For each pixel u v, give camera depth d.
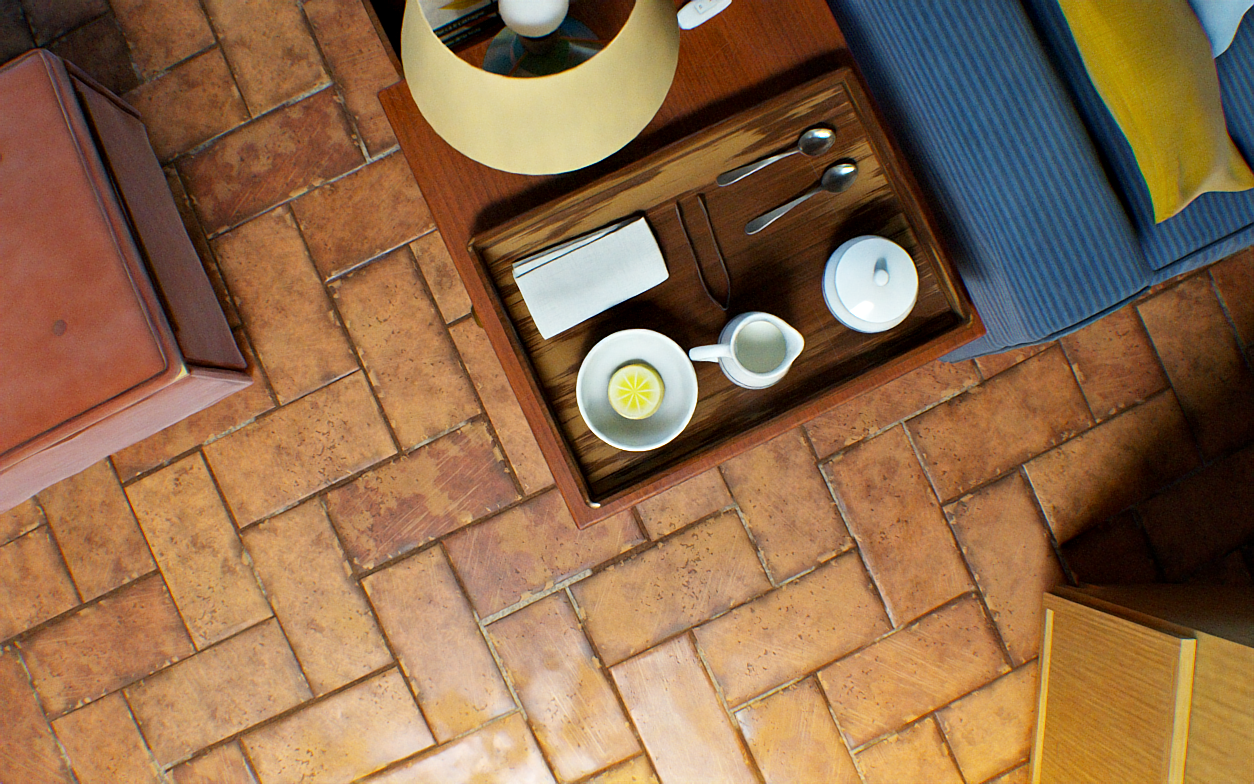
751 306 1.397
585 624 1.948
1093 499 1.955
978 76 1.419
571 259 1.391
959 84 1.419
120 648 1.944
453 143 1.175
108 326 1.556
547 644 1.946
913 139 1.520
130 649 1.944
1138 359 1.964
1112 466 1.957
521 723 1.940
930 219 1.408
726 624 1.947
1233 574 1.951
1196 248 1.551
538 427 1.398
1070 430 1.960
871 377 1.401
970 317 1.359
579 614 1.949
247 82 1.979
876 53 1.501
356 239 1.970
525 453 1.957
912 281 1.324
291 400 1.960
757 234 1.400
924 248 1.393
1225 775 1.249
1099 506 1.955
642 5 1.024
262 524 1.952
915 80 1.443
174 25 1.983
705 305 1.397
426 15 1.780
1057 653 1.778
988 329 1.582
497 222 1.407
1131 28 1.339
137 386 1.561
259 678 1.943
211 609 1.946
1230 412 1.961
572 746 1.939
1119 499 1.955
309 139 1.976
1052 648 1.801
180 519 1.952
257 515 1.952
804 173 1.403
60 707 1.940
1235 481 1.956
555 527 1.953
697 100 1.413
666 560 1.951
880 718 1.941
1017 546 1.952
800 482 1.955
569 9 1.417
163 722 1.939
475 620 1.947
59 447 1.657
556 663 1.944
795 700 1.942
